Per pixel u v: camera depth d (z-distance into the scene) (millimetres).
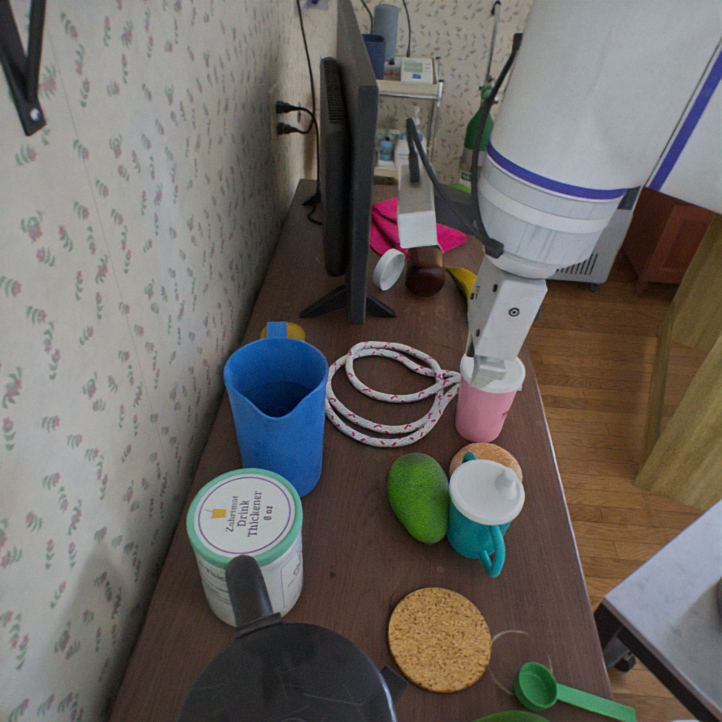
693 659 719
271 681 315
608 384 2083
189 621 559
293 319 931
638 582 793
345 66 861
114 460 518
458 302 995
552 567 626
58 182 395
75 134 412
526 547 643
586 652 560
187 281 678
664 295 2553
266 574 499
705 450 1563
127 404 537
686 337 2263
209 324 782
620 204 2238
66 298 417
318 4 1342
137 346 549
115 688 561
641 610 763
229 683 314
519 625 576
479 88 2201
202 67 671
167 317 622
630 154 338
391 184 2639
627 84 316
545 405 1981
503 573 617
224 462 706
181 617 562
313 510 662
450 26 2213
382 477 704
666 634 740
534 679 535
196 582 589
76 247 425
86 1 412
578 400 2010
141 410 571
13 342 359
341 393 809
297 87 1345
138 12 496
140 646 539
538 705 502
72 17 396
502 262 426
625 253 2713
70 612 459
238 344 959
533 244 390
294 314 941
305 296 981
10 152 342
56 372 411
